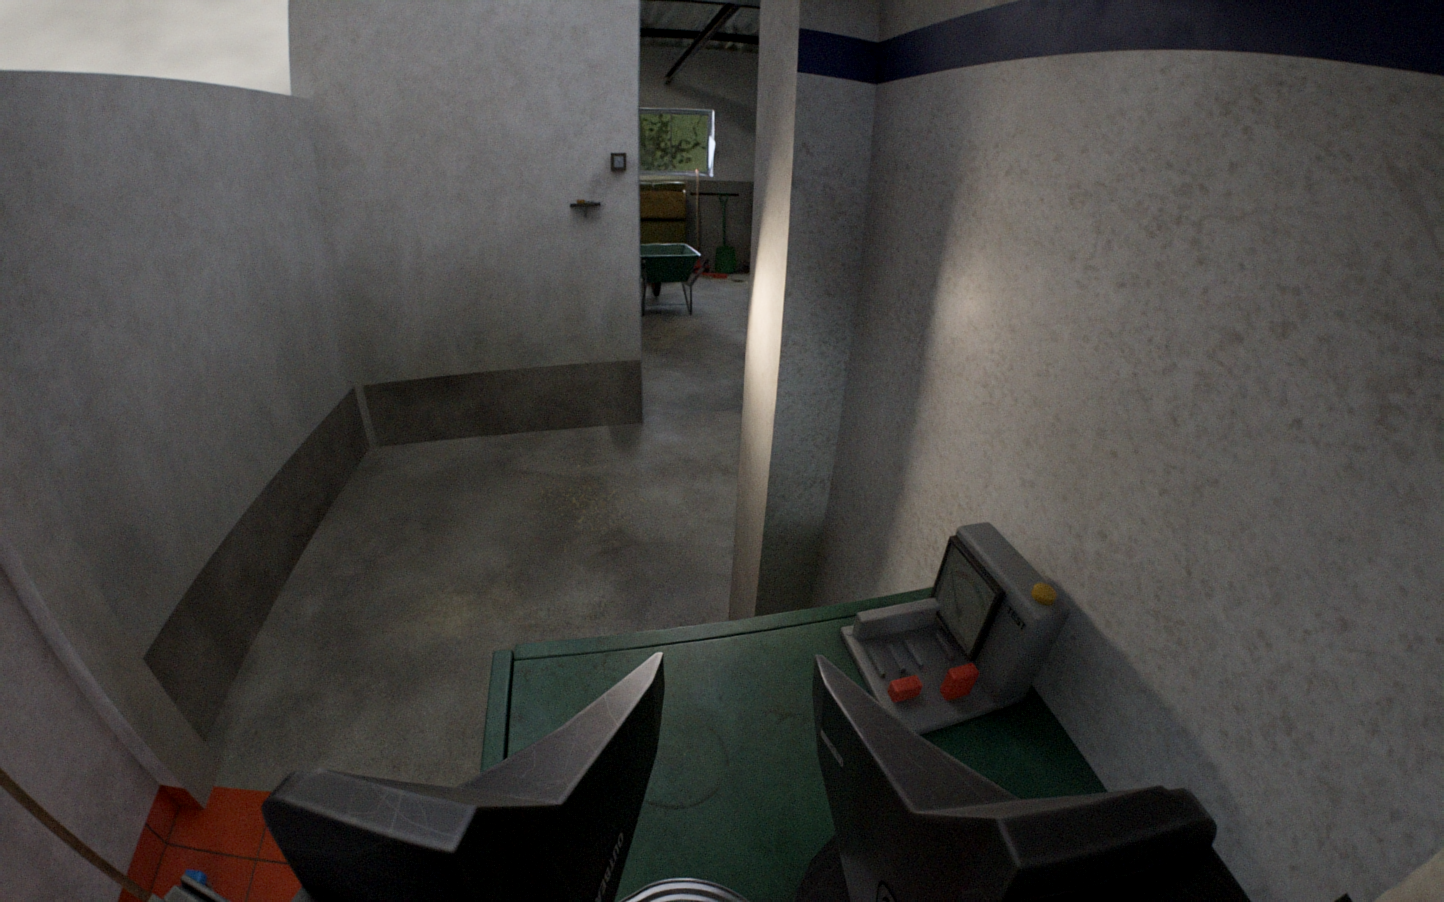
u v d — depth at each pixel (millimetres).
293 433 1854
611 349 2673
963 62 370
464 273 2329
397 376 2494
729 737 355
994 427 421
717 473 2472
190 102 1001
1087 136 271
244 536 1478
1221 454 218
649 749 104
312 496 1989
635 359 2726
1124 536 293
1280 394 177
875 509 650
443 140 2007
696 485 2380
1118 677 295
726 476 2451
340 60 1696
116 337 879
